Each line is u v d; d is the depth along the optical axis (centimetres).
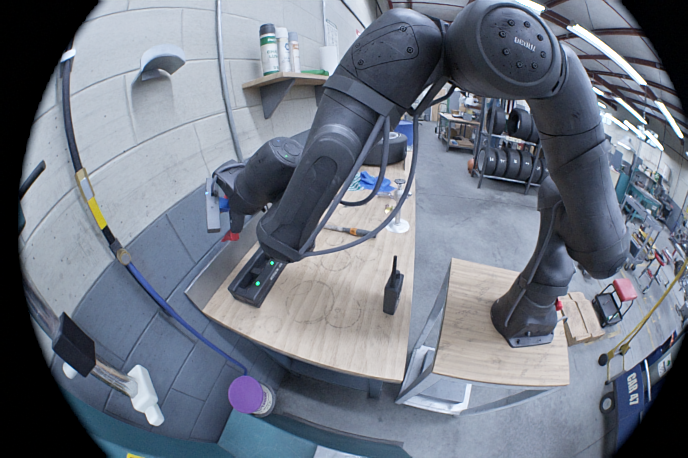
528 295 32.0
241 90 57.7
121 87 16.3
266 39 48.1
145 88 23.4
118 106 17.8
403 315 49.9
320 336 45.9
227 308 51.4
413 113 23.1
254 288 52.5
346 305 53.5
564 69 8.7
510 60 9.1
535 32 6.5
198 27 28.7
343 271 63.9
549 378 25.1
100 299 17.5
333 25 113.1
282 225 27.3
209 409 43.6
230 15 36.7
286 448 36.2
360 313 51.3
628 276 102.8
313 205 25.2
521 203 263.6
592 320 86.7
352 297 55.7
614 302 85.1
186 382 38.3
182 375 37.8
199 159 48.4
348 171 22.7
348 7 127.0
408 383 88.2
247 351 73.7
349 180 22.5
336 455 32.3
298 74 61.1
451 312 46.8
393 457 37.2
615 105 343.8
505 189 303.8
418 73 17.3
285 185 33.1
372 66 16.7
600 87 319.0
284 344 43.7
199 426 35.0
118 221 24.7
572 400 49.9
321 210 25.8
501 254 181.0
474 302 48.2
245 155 68.7
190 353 43.8
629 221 192.6
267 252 30.4
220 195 59.7
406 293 55.7
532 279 31.1
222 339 59.9
